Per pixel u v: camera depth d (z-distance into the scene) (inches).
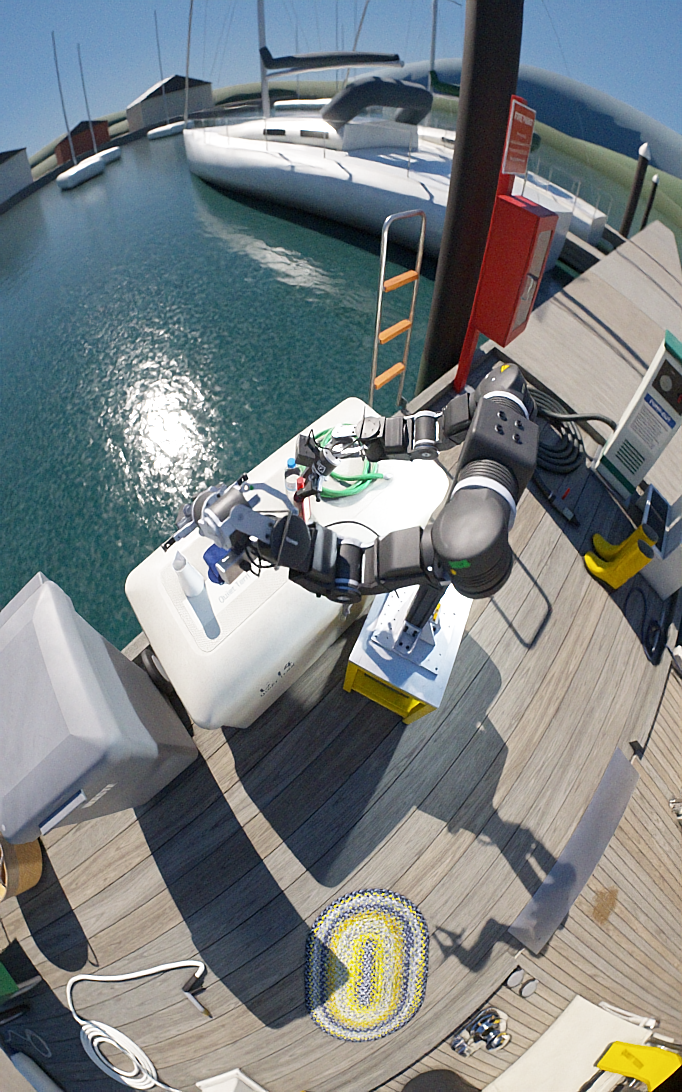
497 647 61.42
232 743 54.91
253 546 19.72
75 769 22.65
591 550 69.97
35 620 28.27
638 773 45.79
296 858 46.13
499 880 41.79
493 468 18.95
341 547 23.37
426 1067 22.52
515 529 72.89
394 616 45.32
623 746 49.30
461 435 27.91
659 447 59.82
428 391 88.63
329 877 44.56
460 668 60.07
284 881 44.21
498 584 17.96
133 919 38.19
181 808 49.25
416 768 52.59
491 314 65.92
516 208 47.32
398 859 45.58
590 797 46.02
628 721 51.46
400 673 42.34
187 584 39.10
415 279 59.06
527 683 57.84
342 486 47.79
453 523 18.31
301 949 38.21
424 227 52.00
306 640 42.95
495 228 53.28
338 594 22.63
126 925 37.31
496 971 31.39
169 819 48.16
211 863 45.11
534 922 36.28
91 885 40.00
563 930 33.96
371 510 46.18
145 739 33.33
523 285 56.48
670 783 42.62
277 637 40.05
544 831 44.74
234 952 37.36
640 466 66.85
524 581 67.26
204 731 55.67
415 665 42.73
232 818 49.01
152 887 41.87
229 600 40.71
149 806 48.89
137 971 32.64
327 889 43.57
